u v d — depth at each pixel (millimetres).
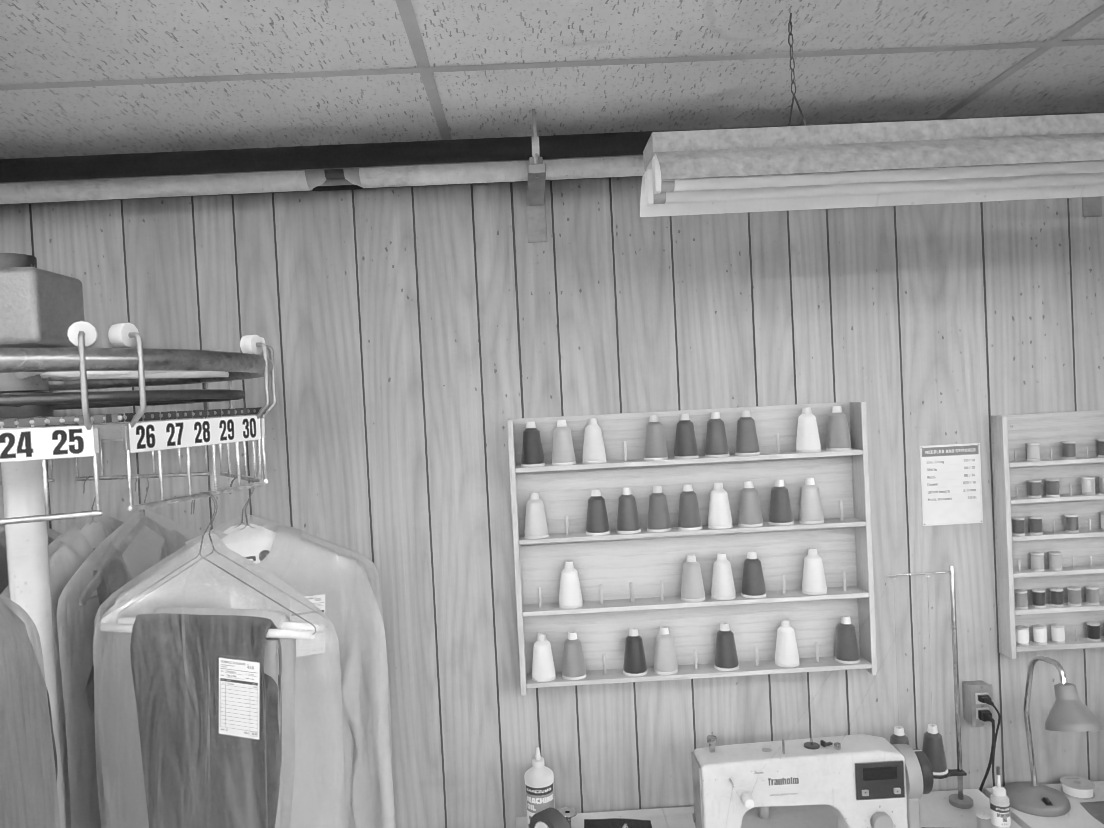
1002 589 2138
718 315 2134
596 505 2064
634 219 2123
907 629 2162
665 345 2132
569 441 2063
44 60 1458
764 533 2136
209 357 1249
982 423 2156
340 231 2106
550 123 1935
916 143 1350
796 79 1729
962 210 2143
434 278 2114
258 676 1214
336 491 2120
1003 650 2147
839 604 2145
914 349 2147
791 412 2131
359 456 2119
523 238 2118
